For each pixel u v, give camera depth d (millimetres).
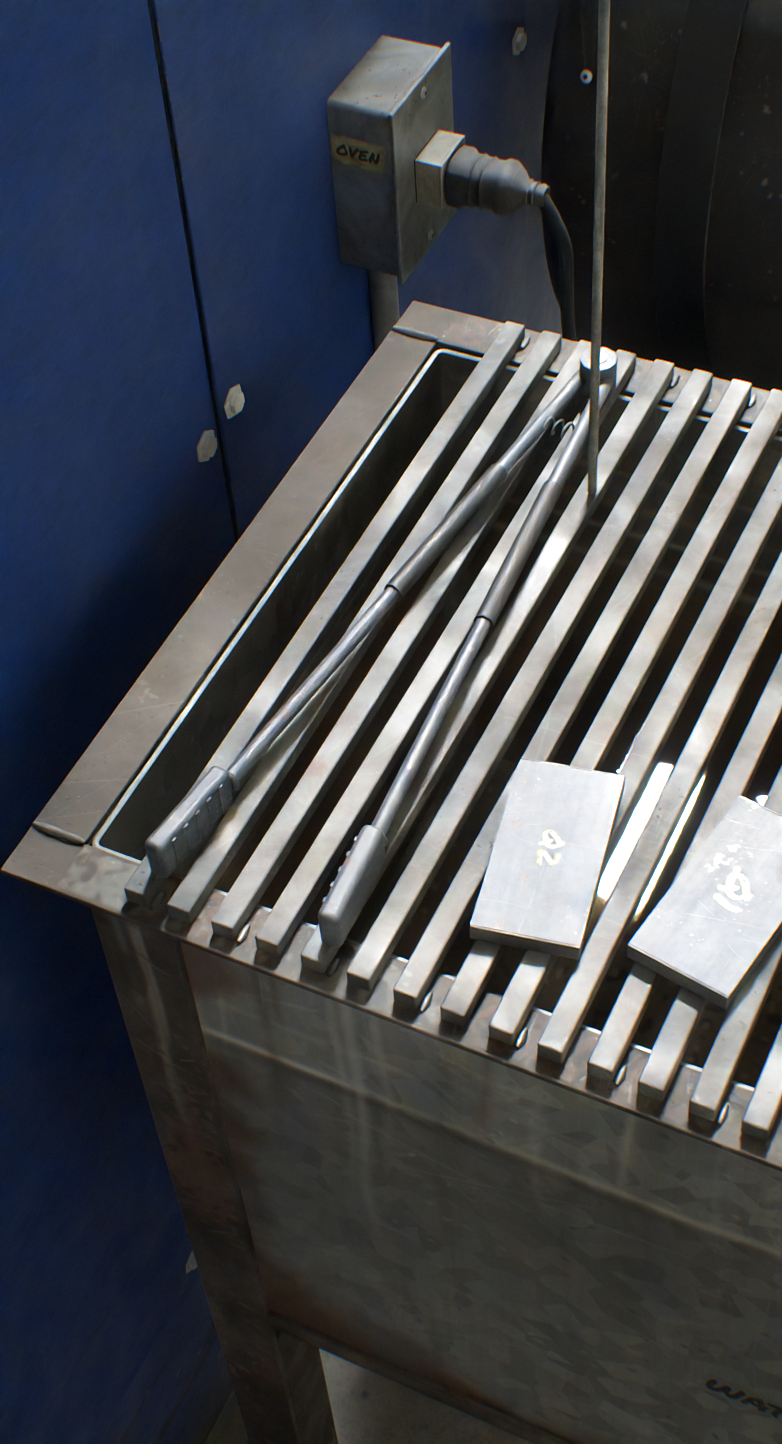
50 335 1014
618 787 943
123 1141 1428
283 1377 1409
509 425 1132
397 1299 1216
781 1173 901
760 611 1021
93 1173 1396
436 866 936
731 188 1372
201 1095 1112
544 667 1006
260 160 1162
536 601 1037
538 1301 1125
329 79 1211
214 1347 1781
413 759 953
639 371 1159
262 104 1144
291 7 1140
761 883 903
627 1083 865
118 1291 1510
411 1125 1033
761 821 925
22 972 1203
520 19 1462
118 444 1112
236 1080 1088
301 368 1302
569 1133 963
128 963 1030
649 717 981
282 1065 1049
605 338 1564
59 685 1136
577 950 889
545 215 1251
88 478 1094
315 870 934
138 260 1071
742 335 1472
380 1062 997
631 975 888
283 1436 1504
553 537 1064
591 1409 1207
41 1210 1335
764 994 878
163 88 1045
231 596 1064
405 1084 1002
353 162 1241
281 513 1102
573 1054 876
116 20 981
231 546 1288
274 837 948
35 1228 1335
